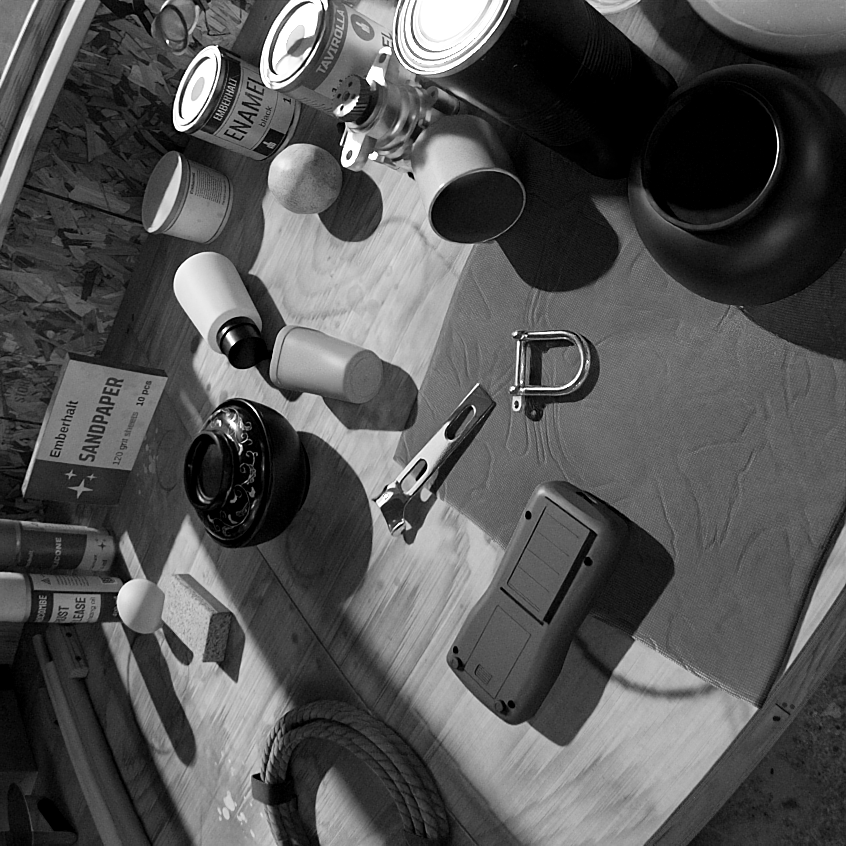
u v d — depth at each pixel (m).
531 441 0.524
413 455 0.596
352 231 0.752
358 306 0.708
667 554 0.424
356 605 0.584
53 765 0.884
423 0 0.448
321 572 0.625
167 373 0.938
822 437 0.385
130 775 0.733
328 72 0.694
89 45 0.977
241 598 0.691
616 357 0.501
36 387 1.068
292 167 0.743
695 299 0.474
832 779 0.959
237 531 0.610
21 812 0.770
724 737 0.352
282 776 0.545
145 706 0.753
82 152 1.017
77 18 0.943
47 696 0.917
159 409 0.926
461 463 0.559
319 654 0.592
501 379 0.562
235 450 0.631
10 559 0.792
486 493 0.533
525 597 0.441
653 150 0.426
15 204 0.961
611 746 0.395
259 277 0.847
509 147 0.638
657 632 0.406
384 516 0.572
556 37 0.420
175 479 0.847
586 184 0.568
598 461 0.482
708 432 0.436
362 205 0.754
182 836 0.630
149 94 1.057
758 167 0.377
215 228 0.935
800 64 0.461
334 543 0.627
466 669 0.455
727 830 1.030
